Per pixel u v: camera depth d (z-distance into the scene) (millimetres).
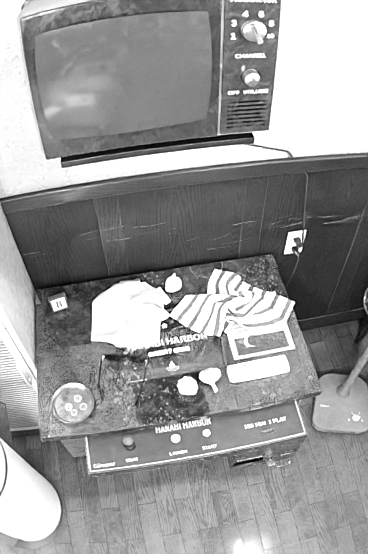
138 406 1369
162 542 1652
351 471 1818
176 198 1448
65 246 1516
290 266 1836
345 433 1930
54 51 590
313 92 1222
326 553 1587
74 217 1425
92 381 1419
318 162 1413
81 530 1672
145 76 654
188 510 1741
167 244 1605
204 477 1829
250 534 1670
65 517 1704
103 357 1423
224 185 1441
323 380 2045
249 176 1412
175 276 1666
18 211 1356
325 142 1377
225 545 1643
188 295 1601
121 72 641
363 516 1680
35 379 1513
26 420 1773
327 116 1297
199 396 1389
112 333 1508
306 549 1610
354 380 1889
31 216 1384
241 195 1488
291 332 1523
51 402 1372
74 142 733
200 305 1559
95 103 675
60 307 1562
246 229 1615
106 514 1723
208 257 1700
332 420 1925
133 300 1566
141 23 584
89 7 548
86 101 669
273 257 1707
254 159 1388
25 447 1892
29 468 1490
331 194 1555
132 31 591
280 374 1430
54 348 1489
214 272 1663
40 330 1530
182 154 1326
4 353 1369
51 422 1332
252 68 685
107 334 1501
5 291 1247
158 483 1813
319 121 1309
